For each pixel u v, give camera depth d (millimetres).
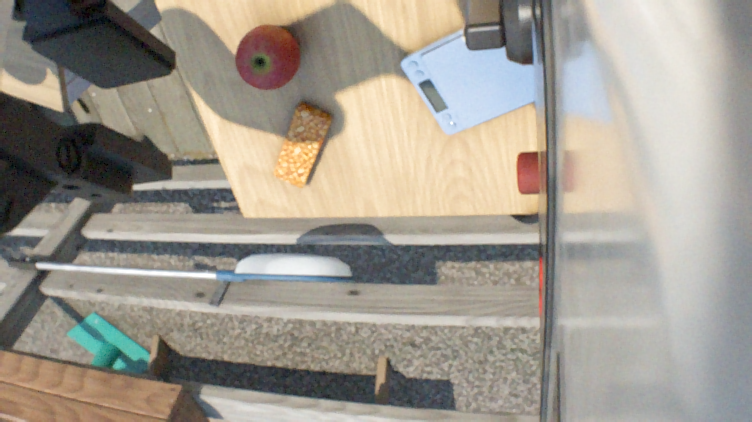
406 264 2062
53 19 146
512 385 2386
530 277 1950
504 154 642
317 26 603
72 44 156
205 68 674
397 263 2071
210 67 671
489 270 1978
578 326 110
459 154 658
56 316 3105
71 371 1101
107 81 183
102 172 150
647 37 57
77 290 1421
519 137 623
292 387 2858
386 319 1142
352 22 590
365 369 2574
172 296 1324
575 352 116
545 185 207
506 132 624
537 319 1034
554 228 211
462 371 2403
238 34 633
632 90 57
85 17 148
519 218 702
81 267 1408
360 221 1386
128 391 1030
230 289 1300
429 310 1116
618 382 58
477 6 234
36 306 1466
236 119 710
